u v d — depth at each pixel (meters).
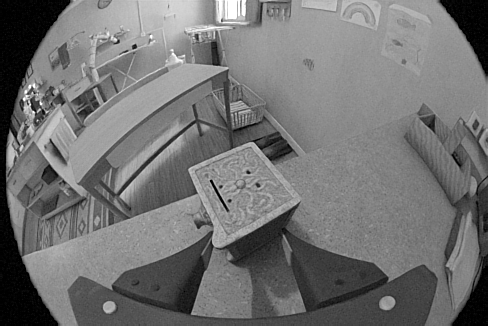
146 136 0.643
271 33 1.107
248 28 1.370
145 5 1.250
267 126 1.729
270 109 1.687
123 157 0.564
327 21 0.616
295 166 0.227
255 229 0.092
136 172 1.051
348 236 0.165
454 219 0.152
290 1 0.716
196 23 1.993
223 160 0.123
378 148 0.262
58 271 0.080
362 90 0.673
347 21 0.511
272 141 1.540
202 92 0.843
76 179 0.374
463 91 0.166
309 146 1.307
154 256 0.144
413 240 0.149
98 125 0.580
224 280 0.137
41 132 0.433
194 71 0.901
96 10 0.697
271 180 0.113
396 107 0.529
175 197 1.187
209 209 0.098
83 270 0.106
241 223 0.094
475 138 0.169
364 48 0.532
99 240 0.140
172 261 0.068
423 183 0.213
